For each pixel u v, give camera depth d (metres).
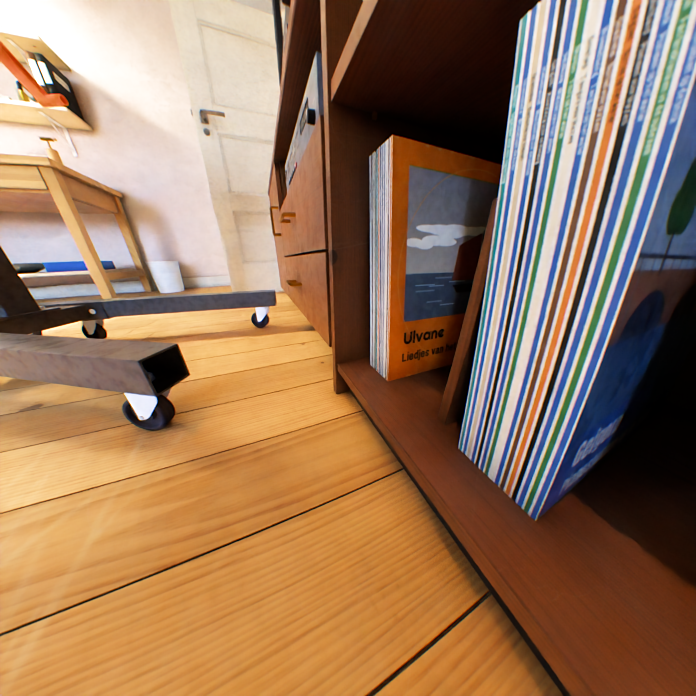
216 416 0.343
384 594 0.154
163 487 0.231
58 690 0.112
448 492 0.159
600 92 0.082
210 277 2.101
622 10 0.073
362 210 0.278
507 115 0.235
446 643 0.131
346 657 0.127
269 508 0.213
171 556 0.174
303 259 0.479
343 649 0.130
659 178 0.073
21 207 1.311
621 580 0.108
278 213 0.790
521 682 0.116
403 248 0.253
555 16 0.089
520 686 0.114
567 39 0.087
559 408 0.117
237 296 0.706
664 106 0.069
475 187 0.267
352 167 0.252
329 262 0.304
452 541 0.184
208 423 0.328
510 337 0.137
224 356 0.561
